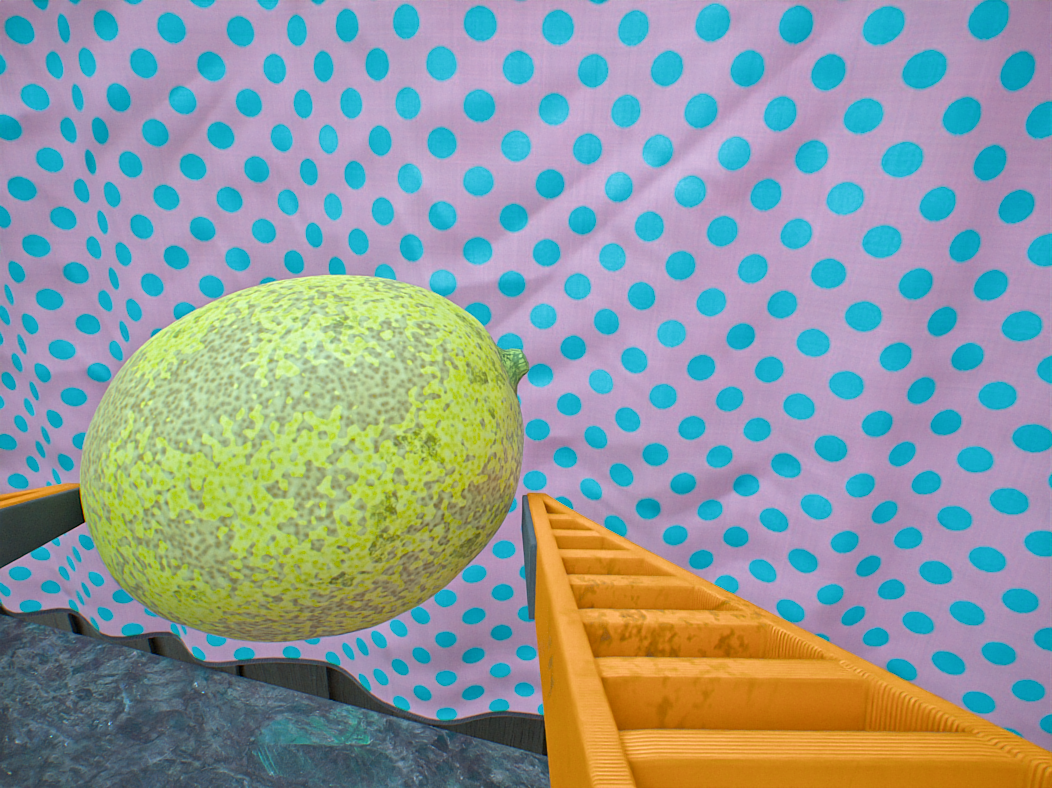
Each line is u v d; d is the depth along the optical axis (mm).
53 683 368
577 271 259
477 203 247
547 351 273
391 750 335
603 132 238
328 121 256
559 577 75
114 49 260
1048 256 214
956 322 227
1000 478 240
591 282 260
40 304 318
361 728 347
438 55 227
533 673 344
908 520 260
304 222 282
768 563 280
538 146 241
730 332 246
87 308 324
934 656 273
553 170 244
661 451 267
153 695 362
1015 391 230
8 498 113
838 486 251
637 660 54
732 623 63
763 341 249
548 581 74
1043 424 228
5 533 105
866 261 223
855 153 217
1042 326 220
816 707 52
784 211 230
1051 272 215
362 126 248
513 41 227
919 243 213
